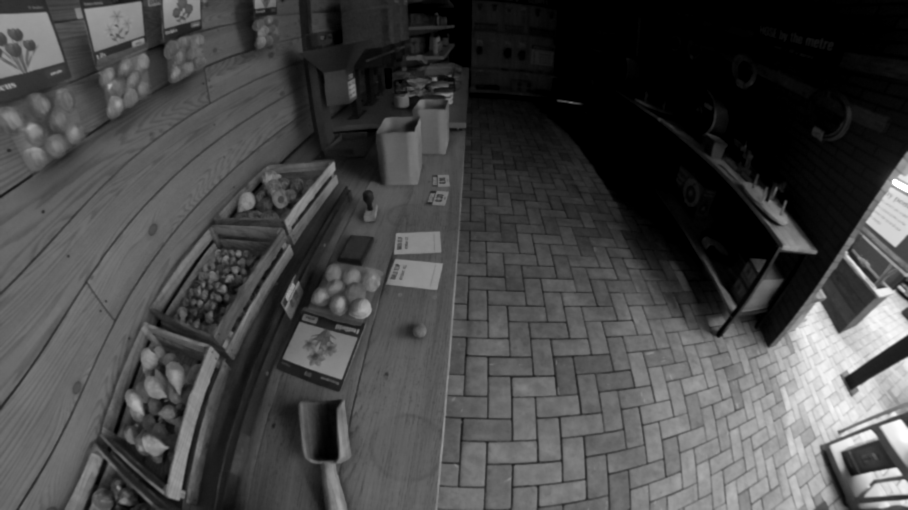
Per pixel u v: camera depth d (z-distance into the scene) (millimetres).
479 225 2182
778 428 710
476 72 4882
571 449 1044
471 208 2339
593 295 1686
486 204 2380
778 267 1166
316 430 384
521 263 1896
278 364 480
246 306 552
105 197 308
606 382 1270
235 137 776
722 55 1383
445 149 1101
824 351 895
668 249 1980
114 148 309
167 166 507
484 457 1055
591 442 1055
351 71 988
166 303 530
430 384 472
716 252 1566
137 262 429
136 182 404
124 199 371
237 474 308
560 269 1850
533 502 882
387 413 432
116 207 348
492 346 1465
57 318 170
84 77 166
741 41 1068
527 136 3517
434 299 606
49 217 158
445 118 1027
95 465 146
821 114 549
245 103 786
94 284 282
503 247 2006
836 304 1018
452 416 1202
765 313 1222
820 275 714
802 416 660
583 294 1694
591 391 1245
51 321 155
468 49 4636
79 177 222
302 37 1048
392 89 2002
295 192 849
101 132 257
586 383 1280
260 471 326
